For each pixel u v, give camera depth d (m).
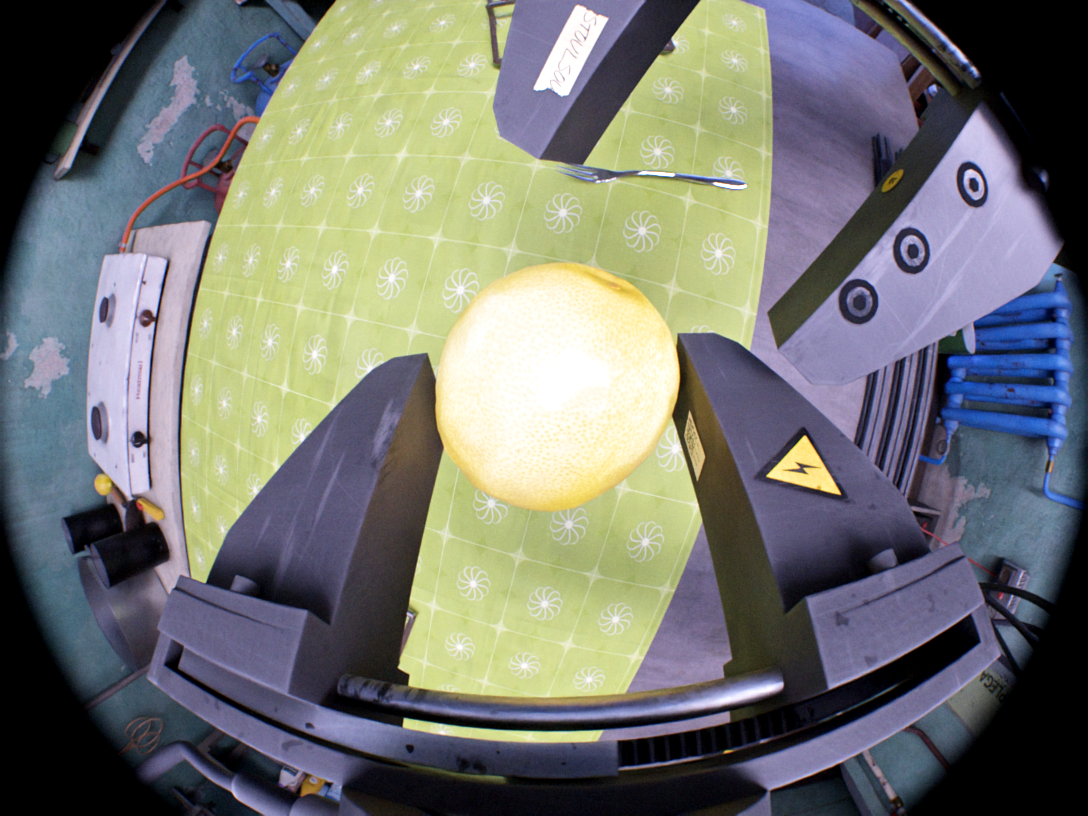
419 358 0.099
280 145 0.391
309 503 0.065
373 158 0.377
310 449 0.077
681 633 0.374
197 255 0.513
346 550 0.057
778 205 0.335
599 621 0.381
